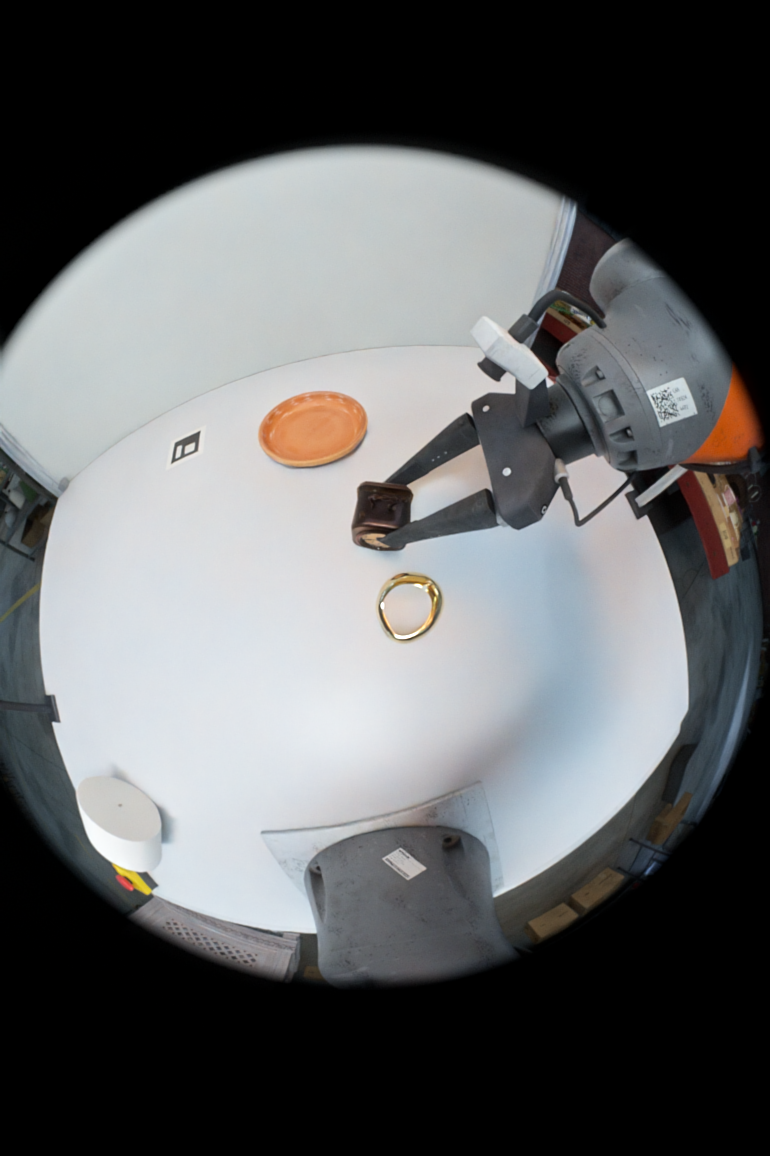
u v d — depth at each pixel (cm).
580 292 151.4
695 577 104.6
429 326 41.6
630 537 31.7
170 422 39.7
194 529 31.7
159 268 11.4
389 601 28.8
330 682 26.1
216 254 14.8
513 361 9.0
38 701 71.7
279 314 32.1
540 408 11.7
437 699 25.4
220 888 13.4
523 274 24.5
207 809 19.9
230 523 31.8
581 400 9.8
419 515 32.0
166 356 29.5
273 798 21.4
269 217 10.9
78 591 28.6
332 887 12.0
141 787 19.4
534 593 28.9
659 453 7.2
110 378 25.4
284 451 34.5
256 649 27.1
